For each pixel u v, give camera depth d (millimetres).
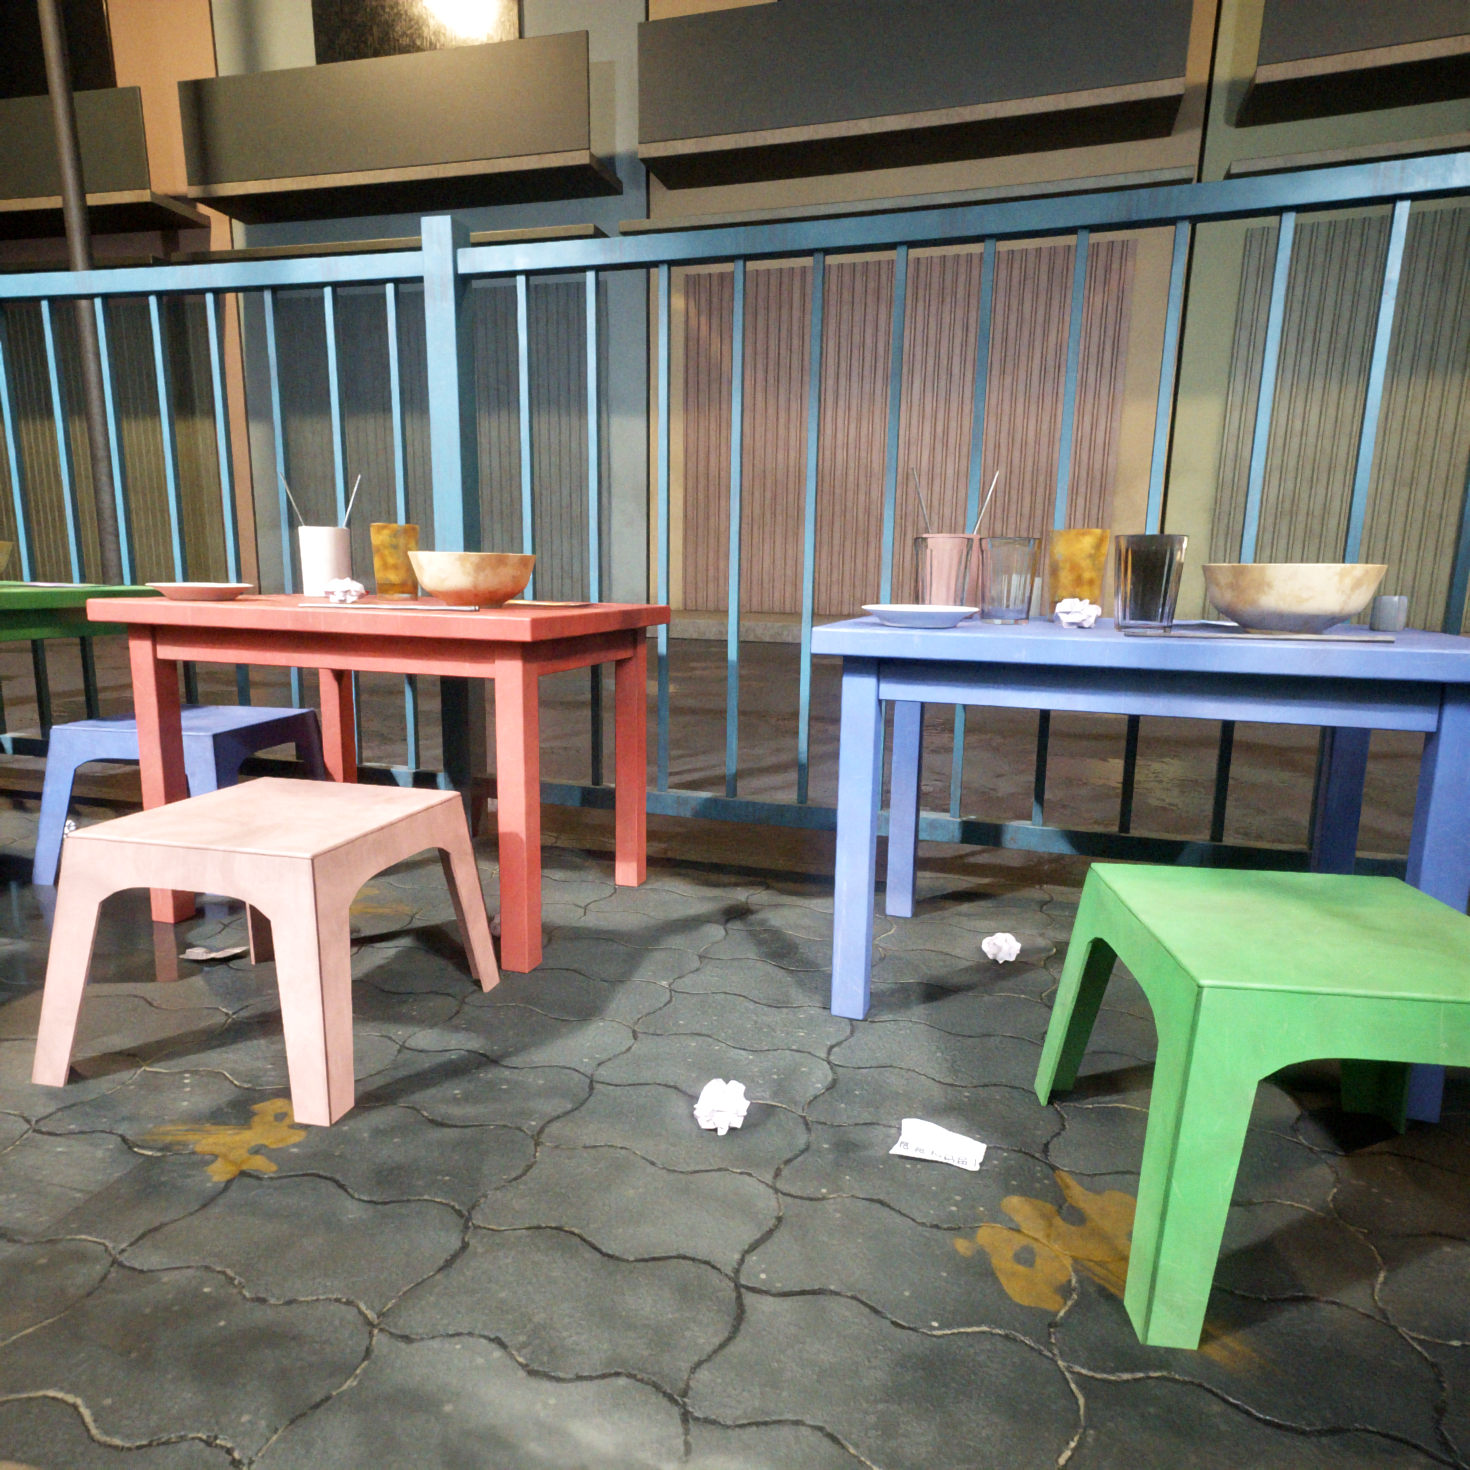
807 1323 690
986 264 1465
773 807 1682
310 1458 588
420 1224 784
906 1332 684
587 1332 679
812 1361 658
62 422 2007
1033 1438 607
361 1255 750
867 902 1116
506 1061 1035
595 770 1783
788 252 1541
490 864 1703
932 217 1466
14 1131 910
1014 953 1315
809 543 1605
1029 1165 875
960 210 1453
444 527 1771
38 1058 989
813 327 1551
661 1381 640
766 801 1692
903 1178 851
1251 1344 686
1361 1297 734
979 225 1449
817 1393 634
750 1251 758
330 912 932
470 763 1834
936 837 1607
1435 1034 657
